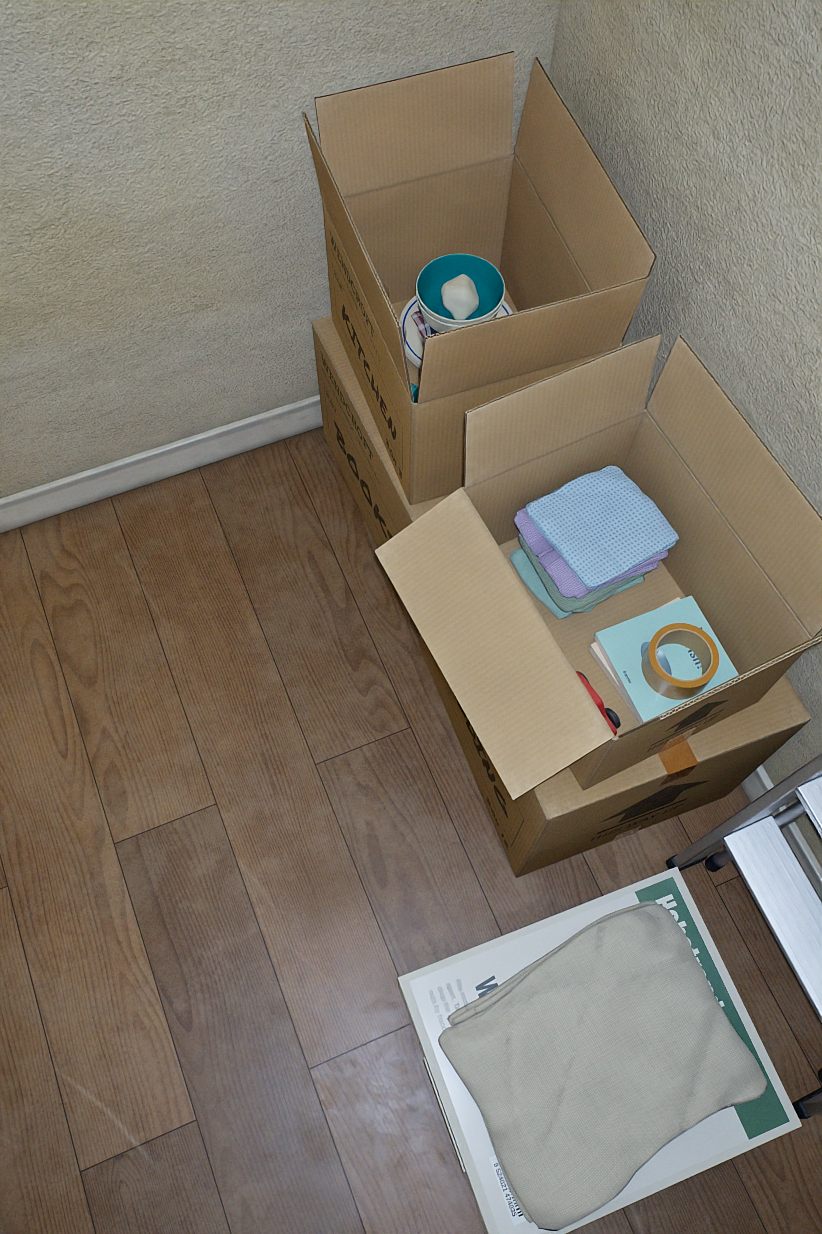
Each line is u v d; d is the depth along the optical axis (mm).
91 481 2036
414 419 1473
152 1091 1640
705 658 1443
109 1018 1685
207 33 1353
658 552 1423
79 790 1846
